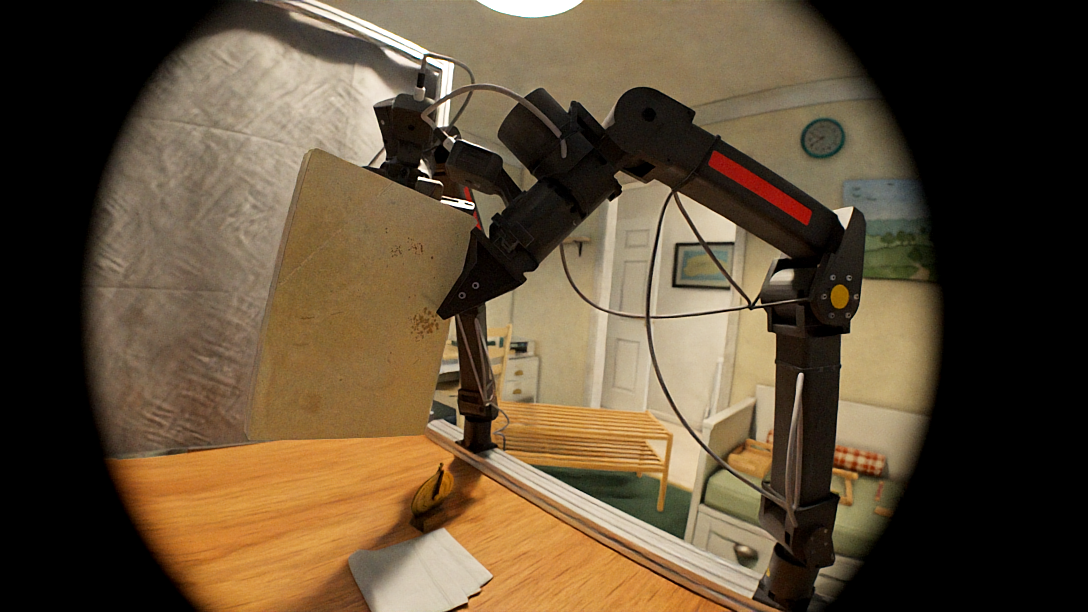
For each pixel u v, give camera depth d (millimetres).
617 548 543
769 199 338
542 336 3227
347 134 876
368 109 903
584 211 338
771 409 1908
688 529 1561
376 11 1544
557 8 1076
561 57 1846
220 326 735
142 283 638
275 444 801
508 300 3482
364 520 573
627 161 334
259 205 765
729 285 3242
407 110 384
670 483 2362
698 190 354
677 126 325
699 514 1530
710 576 446
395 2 1486
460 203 446
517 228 266
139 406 643
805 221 341
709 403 3357
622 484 2332
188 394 708
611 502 2108
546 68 1960
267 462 715
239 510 545
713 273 3347
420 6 1513
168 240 662
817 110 1755
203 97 665
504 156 3271
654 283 3554
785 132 1886
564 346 3044
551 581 474
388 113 436
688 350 3520
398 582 438
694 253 3479
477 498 673
